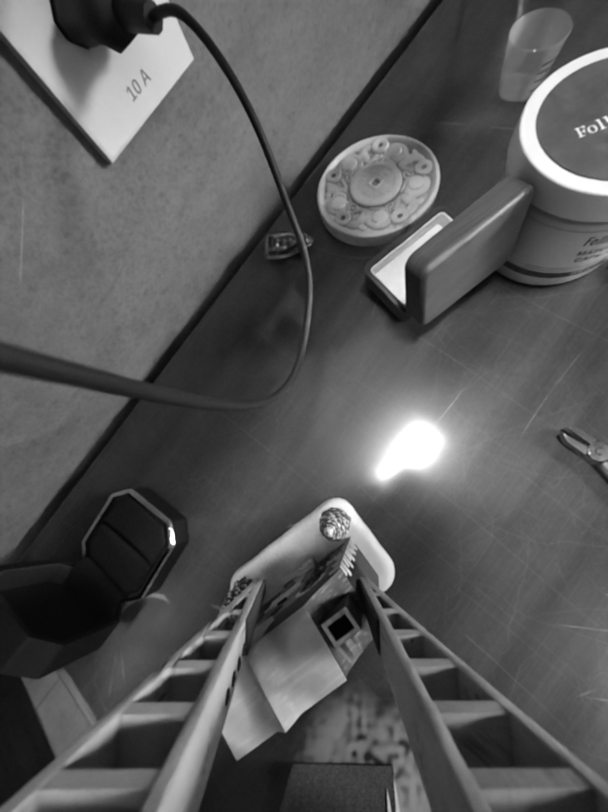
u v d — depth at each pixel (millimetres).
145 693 69
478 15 268
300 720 192
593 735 160
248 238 290
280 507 221
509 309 213
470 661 178
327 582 127
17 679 1182
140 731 62
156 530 217
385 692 185
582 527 179
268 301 259
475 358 211
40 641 154
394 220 234
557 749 53
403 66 276
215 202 241
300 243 139
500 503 191
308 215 267
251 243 297
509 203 153
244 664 115
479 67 257
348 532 196
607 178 140
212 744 68
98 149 164
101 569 223
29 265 173
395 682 83
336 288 246
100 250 197
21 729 1091
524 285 213
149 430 260
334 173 257
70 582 215
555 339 202
